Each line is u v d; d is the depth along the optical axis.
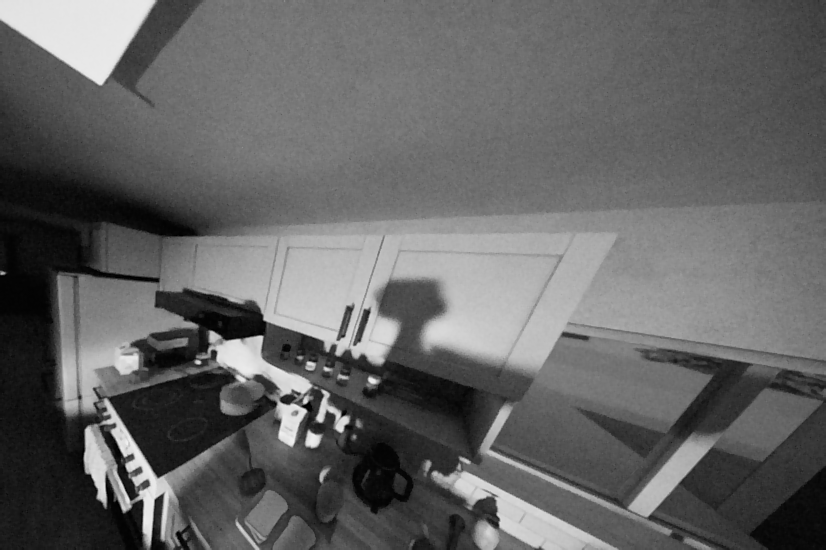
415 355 0.513
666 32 0.215
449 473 0.773
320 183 0.635
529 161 0.415
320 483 0.751
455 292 0.465
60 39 0.295
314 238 0.659
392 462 0.711
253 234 1.314
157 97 0.407
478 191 0.544
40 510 1.025
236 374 1.429
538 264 0.389
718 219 0.454
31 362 2.274
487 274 0.431
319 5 0.237
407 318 0.525
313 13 0.245
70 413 1.233
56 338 1.231
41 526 0.968
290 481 0.740
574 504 0.644
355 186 0.619
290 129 0.434
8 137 0.666
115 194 1.095
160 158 0.642
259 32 0.272
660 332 0.504
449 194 0.580
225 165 0.621
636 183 0.427
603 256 0.341
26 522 0.973
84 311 1.135
